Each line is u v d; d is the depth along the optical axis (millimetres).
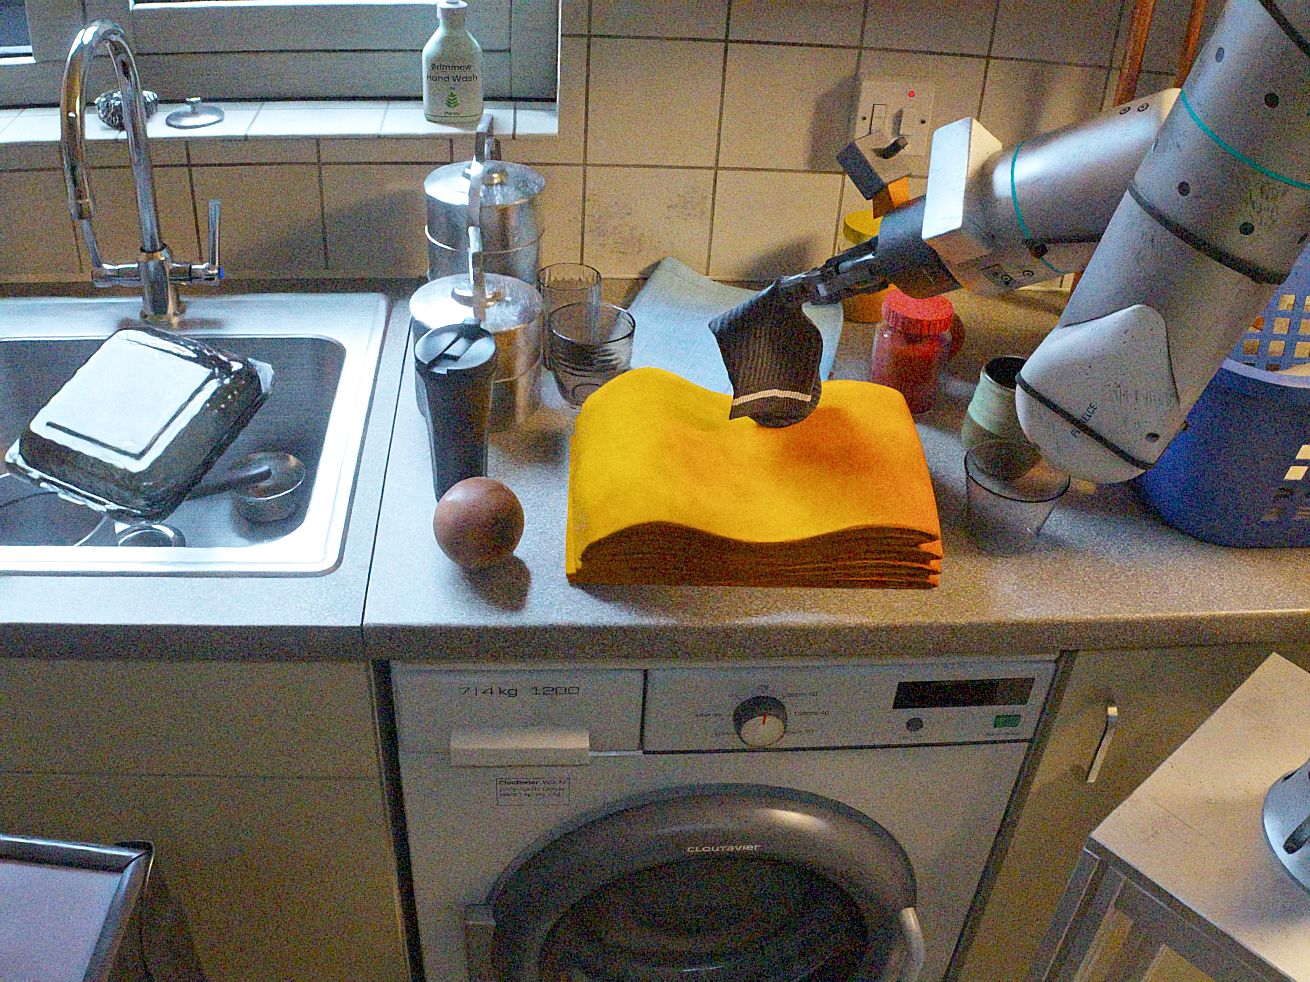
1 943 574
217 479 1242
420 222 1455
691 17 1341
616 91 1384
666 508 1032
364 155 1401
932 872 1300
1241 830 928
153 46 1419
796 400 1127
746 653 1044
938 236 849
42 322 1358
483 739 1099
